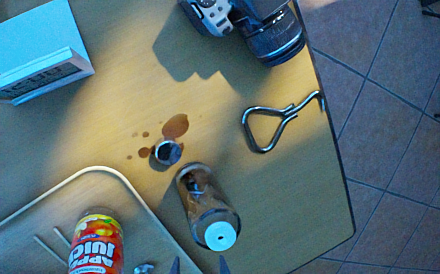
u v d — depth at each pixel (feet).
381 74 4.385
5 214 1.332
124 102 1.321
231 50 1.364
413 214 5.565
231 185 1.570
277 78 1.455
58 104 1.254
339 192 1.763
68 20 1.156
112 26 1.215
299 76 1.479
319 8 3.851
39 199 1.294
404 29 4.256
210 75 1.376
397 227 5.546
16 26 1.111
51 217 1.380
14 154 1.266
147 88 1.327
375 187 5.048
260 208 1.657
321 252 1.884
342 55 4.133
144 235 1.525
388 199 5.223
